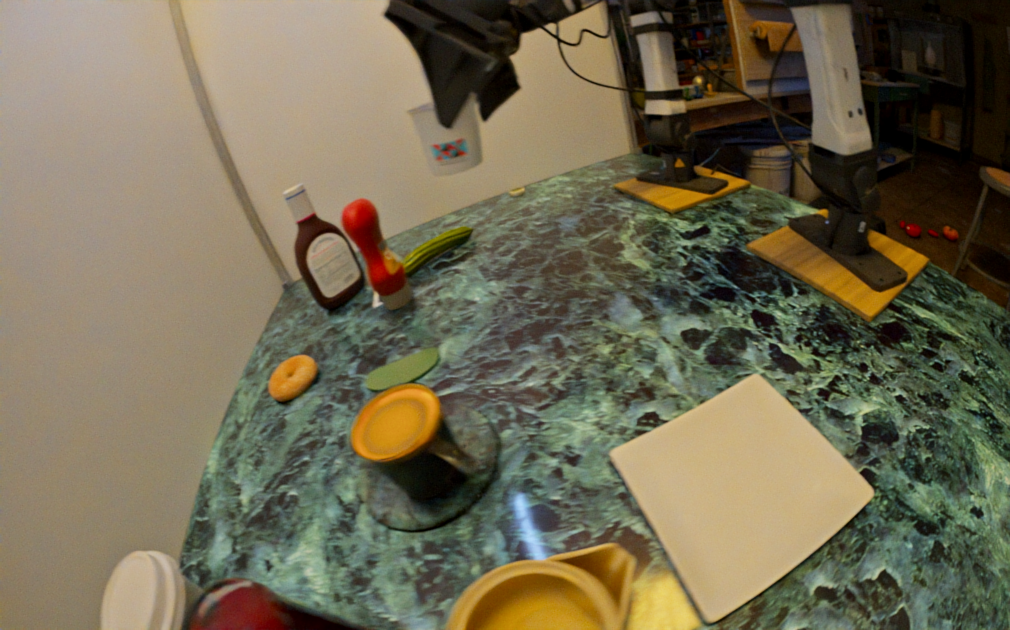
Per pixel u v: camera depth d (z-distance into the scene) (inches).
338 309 26.23
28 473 4.20
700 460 10.00
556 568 7.12
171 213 18.35
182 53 19.89
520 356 16.66
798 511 7.56
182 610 4.23
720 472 9.46
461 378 16.47
